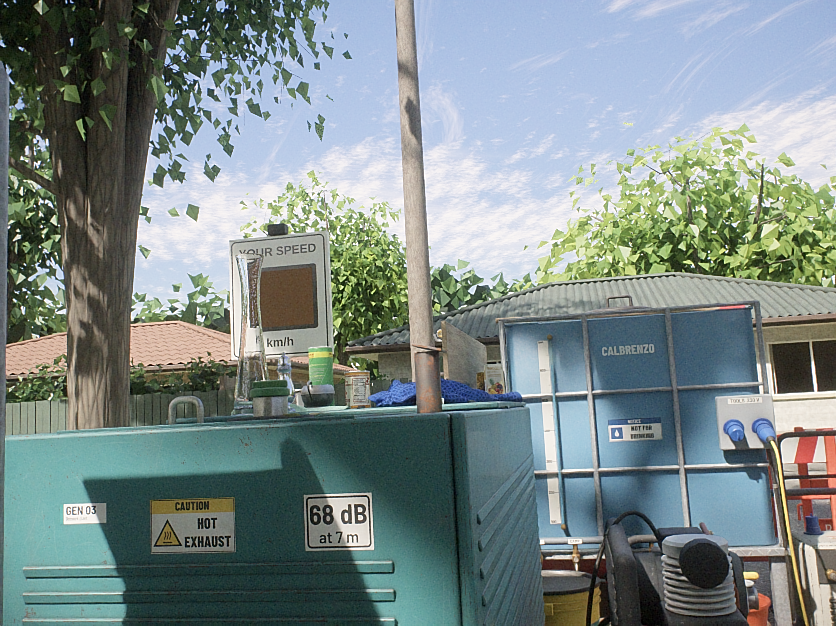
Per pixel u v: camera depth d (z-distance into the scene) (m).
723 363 3.059
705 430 3.044
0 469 0.743
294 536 1.019
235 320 4.254
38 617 1.076
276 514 1.027
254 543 1.028
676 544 1.431
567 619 2.481
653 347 3.116
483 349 3.972
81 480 1.086
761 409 2.948
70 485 1.088
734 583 1.568
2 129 0.782
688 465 3.026
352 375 2.232
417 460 0.999
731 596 1.410
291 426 1.036
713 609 1.404
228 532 1.036
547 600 2.485
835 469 3.995
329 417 1.032
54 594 1.069
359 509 1.005
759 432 2.875
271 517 1.027
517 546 1.554
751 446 2.941
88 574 1.065
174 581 1.044
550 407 3.166
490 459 1.231
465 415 1.004
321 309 4.166
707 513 3.010
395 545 0.992
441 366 3.182
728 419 2.967
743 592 1.610
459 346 3.139
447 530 0.981
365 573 0.995
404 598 0.982
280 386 1.313
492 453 1.265
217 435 1.055
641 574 1.662
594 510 3.091
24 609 1.081
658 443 3.073
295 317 4.188
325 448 1.024
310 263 4.207
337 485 1.015
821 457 4.019
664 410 3.082
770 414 2.940
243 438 1.047
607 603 3.439
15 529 1.097
